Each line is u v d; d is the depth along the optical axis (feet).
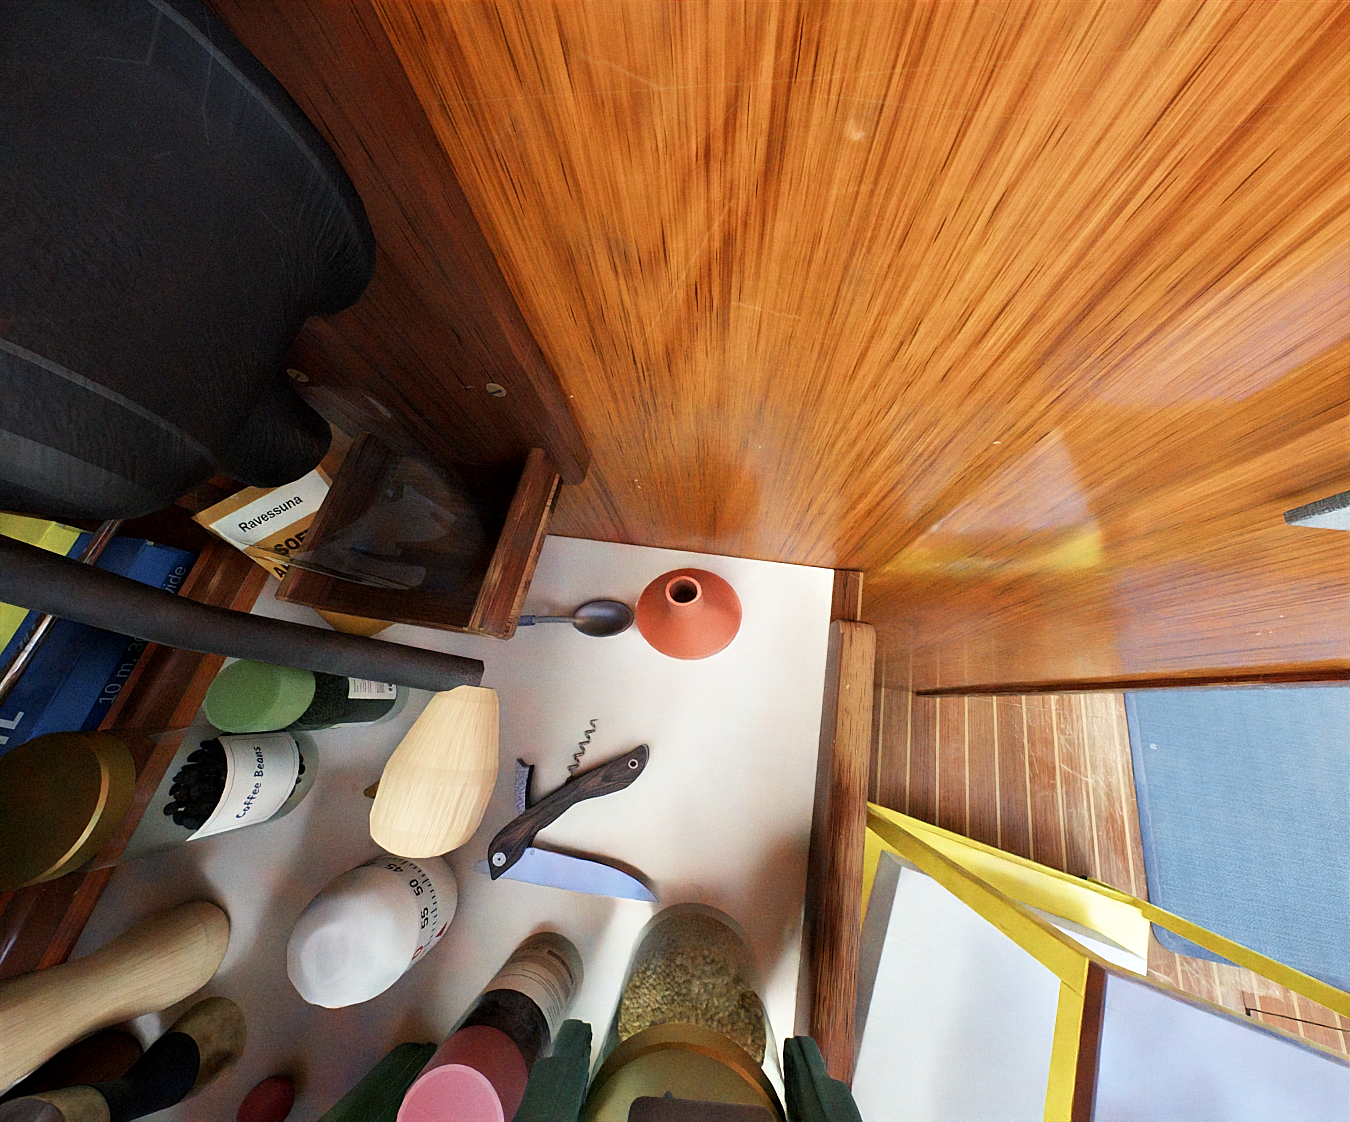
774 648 1.019
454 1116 0.538
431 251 0.366
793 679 0.992
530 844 0.912
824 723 0.927
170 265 0.250
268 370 0.331
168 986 0.816
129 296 0.236
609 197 0.344
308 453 0.410
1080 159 0.277
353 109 0.278
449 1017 0.839
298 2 0.235
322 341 0.501
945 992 2.377
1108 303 0.360
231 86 0.257
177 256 0.252
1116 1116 0.931
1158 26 0.223
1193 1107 0.925
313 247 0.334
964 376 0.454
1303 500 0.553
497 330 0.440
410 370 0.525
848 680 0.862
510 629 0.633
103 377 0.230
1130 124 0.259
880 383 0.482
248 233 0.283
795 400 0.530
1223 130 0.255
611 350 0.500
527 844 0.892
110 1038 0.852
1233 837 3.131
